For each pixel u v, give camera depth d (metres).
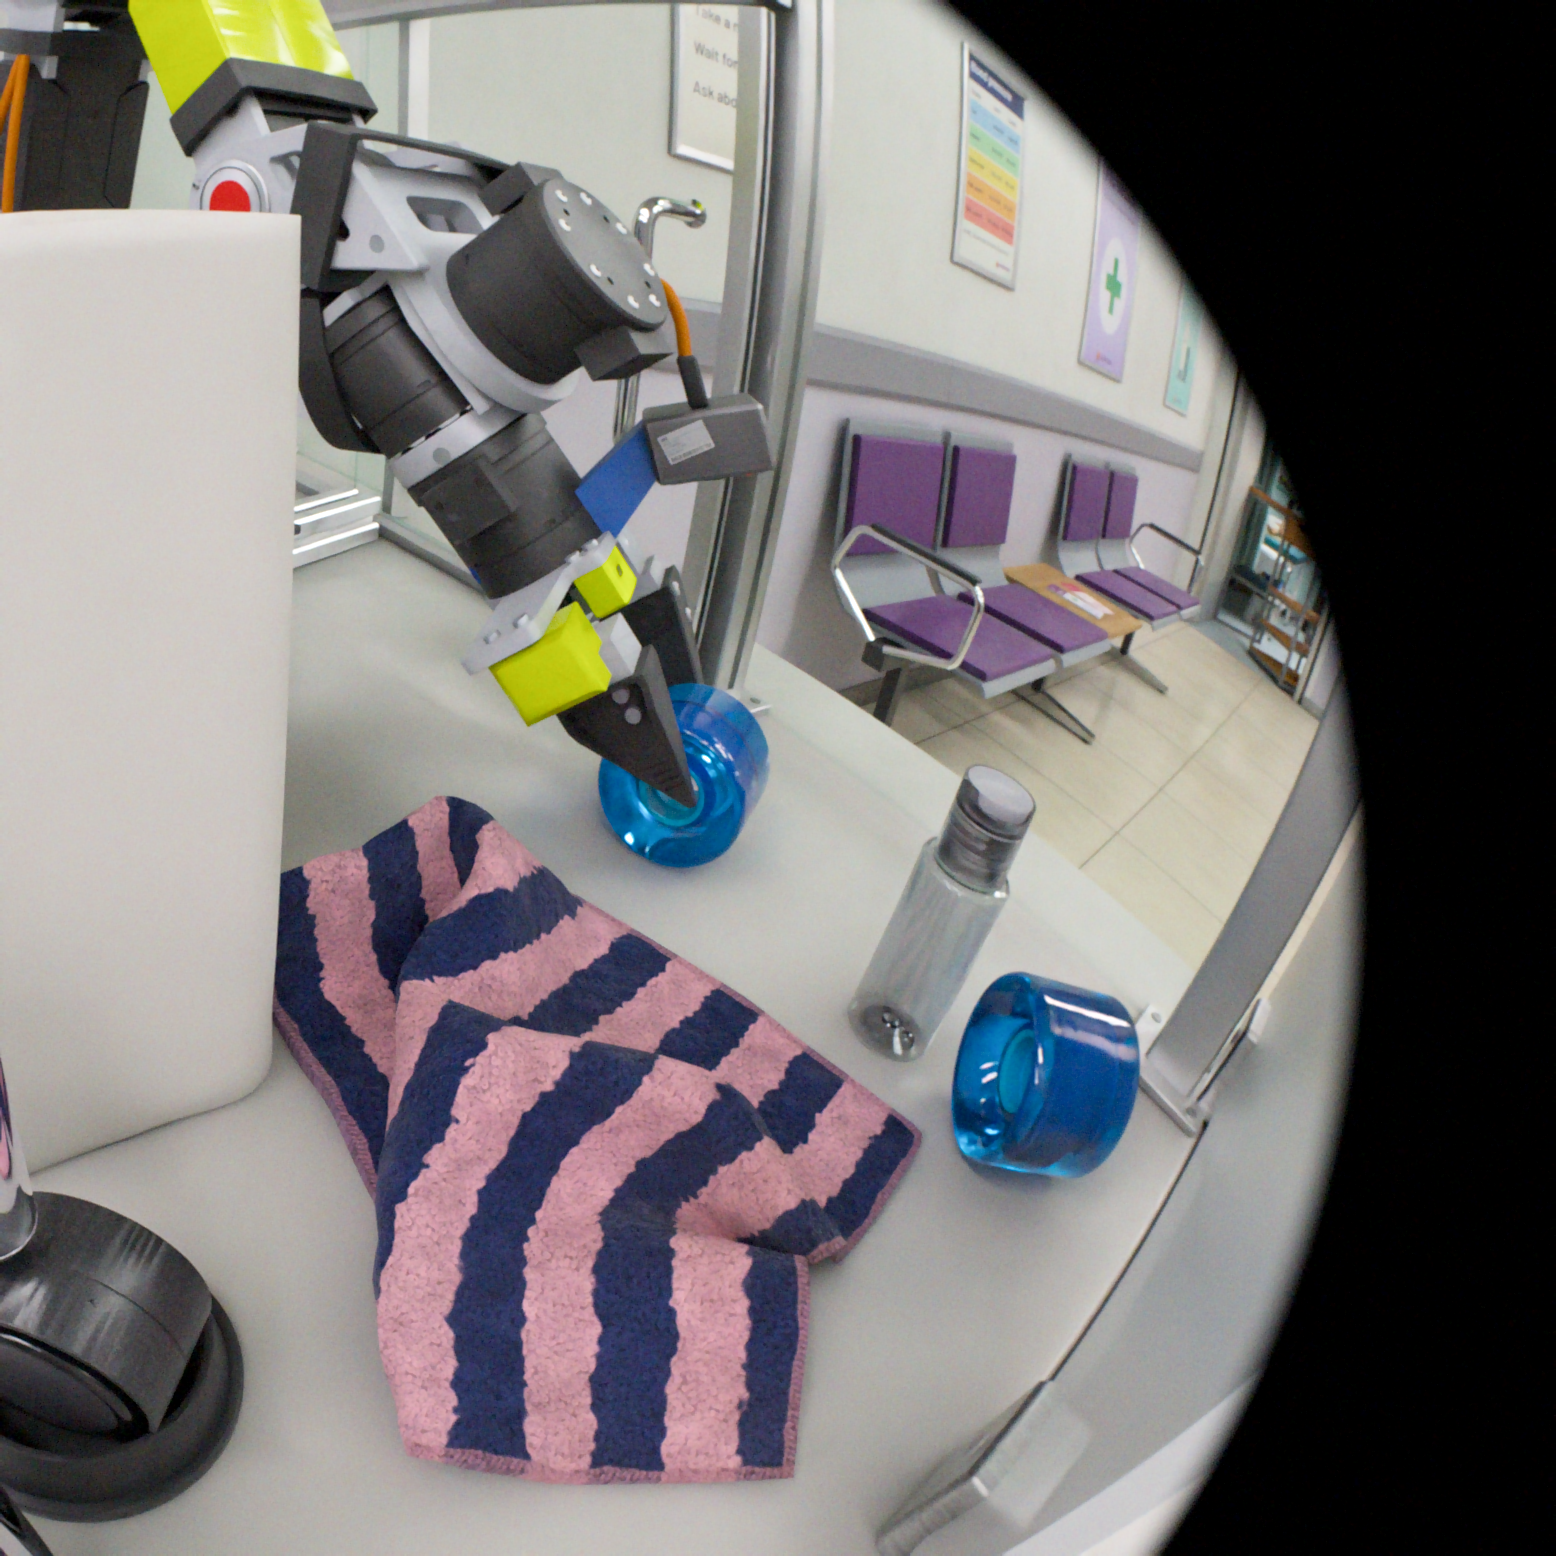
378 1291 0.221
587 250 0.240
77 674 0.188
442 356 0.286
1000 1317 0.207
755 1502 0.183
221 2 0.264
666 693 0.318
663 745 0.315
